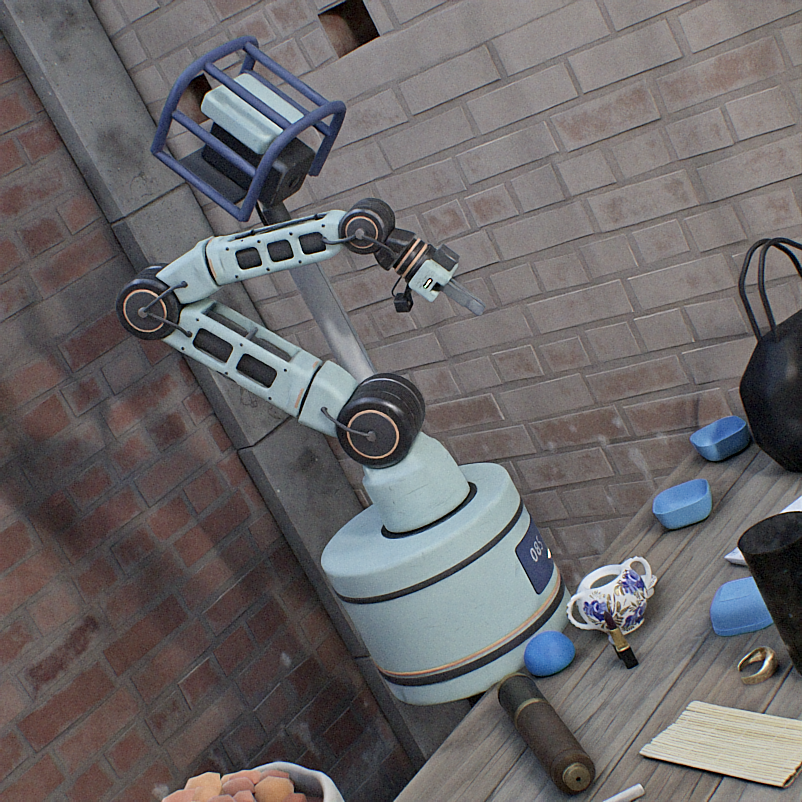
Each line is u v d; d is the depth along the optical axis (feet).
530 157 9.559
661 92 8.803
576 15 8.865
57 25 10.827
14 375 10.360
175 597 11.020
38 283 10.623
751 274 9.075
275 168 7.650
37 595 10.211
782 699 6.309
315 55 10.135
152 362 11.219
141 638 10.743
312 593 11.957
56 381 10.592
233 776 5.538
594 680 7.210
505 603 7.624
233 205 7.683
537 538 7.909
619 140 9.136
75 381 10.706
